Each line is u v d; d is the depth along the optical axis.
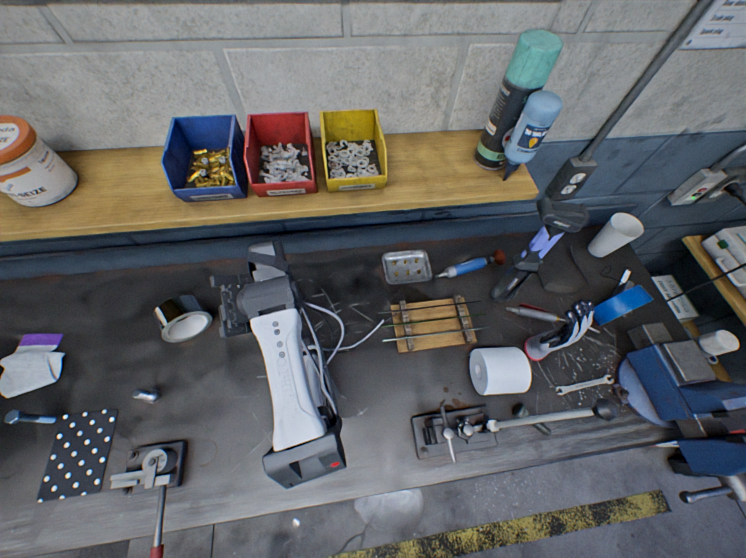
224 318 0.530
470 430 0.630
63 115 0.511
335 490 0.647
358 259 0.920
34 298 0.815
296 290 0.449
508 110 0.487
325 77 0.517
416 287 0.884
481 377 0.705
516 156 0.503
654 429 0.733
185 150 0.530
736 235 1.054
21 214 0.489
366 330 0.816
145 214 0.501
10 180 0.447
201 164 0.528
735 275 1.049
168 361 0.755
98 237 0.775
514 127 0.508
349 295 0.862
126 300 0.825
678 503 1.439
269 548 1.295
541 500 1.419
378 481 0.658
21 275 0.825
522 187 0.570
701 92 0.648
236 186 0.487
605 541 1.359
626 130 0.710
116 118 0.527
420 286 0.886
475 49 0.511
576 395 0.762
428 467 0.675
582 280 0.921
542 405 0.747
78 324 0.788
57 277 0.847
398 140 0.616
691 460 0.655
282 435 0.375
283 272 0.489
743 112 0.712
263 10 0.427
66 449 0.657
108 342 0.770
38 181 0.468
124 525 0.604
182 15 0.420
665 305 0.894
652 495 1.449
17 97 0.478
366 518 1.358
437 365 0.781
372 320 0.830
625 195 0.937
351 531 1.334
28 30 0.411
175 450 0.650
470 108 0.605
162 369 0.746
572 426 0.728
